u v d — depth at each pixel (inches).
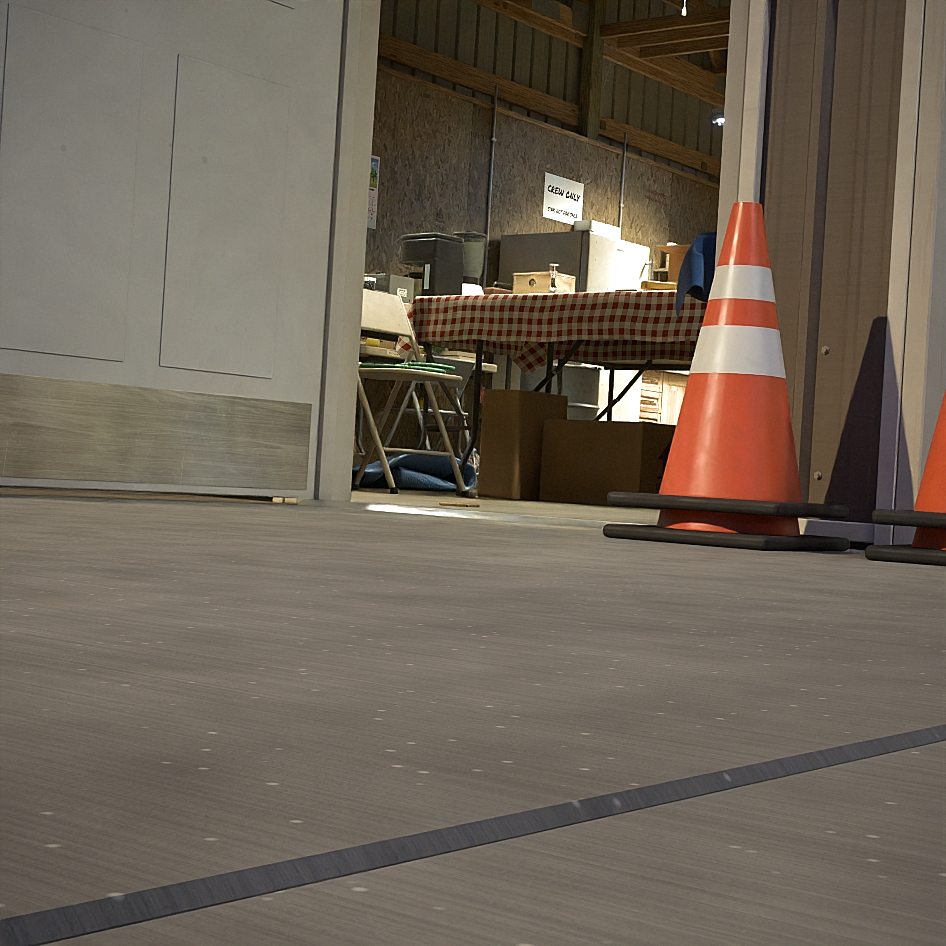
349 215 134.47
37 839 13.32
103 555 50.71
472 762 18.12
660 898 12.64
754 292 95.14
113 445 114.75
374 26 135.76
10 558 46.77
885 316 102.35
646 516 170.02
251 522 85.84
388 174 393.41
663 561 69.79
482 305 239.88
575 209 454.58
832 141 105.04
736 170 108.28
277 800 15.44
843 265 104.25
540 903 12.27
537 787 16.89
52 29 109.37
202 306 120.22
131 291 115.38
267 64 124.06
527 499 241.09
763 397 94.16
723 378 94.39
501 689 24.50
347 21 132.53
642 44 465.95
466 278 278.89
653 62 486.83
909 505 100.15
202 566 48.36
